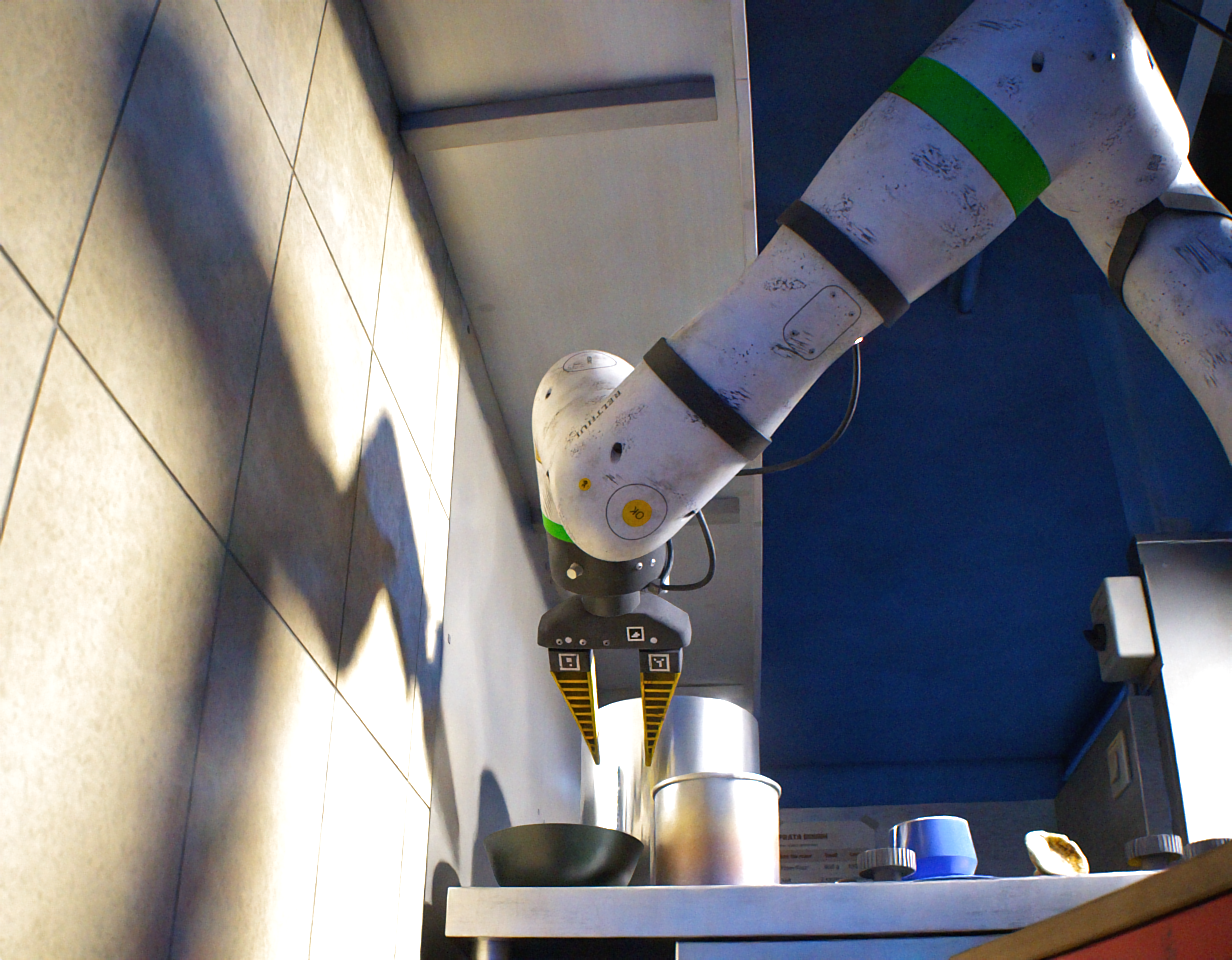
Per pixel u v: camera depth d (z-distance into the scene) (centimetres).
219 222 67.4
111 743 54.1
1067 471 311.8
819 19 193.0
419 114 108.4
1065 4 65.6
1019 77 67.6
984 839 212.3
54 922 48.5
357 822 89.0
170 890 59.1
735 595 193.0
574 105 104.3
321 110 86.1
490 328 137.7
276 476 75.6
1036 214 228.5
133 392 57.0
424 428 113.6
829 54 199.8
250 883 69.0
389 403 101.8
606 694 230.4
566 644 109.6
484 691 135.7
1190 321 73.4
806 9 191.4
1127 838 168.2
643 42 99.1
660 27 97.4
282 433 76.8
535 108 105.3
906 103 71.6
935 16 188.6
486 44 100.8
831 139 218.4
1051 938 47.9
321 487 84.0
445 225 122.7
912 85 71.8
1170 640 163.8
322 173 86.0
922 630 406.8
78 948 50.2
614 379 92.4
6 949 45.0
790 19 193.9
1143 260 77.0
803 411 300.4
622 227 121.0
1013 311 256.7
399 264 106.8
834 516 344.9
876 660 431.5
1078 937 45.9
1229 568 165.6
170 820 59.5
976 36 68.9
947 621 399.2
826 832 220.3
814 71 203.8
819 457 318.4
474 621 131.9
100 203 53.8
